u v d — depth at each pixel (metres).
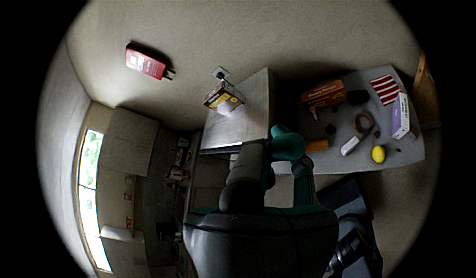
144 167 1.155
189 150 1.586
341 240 0.175
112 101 0.901
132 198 1.022
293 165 0.110
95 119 0.860
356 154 0.338
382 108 0.264
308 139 0.520
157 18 0.260
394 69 0.194
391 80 0.205
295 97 0.636
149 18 0.245
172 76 0.640
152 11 0.217
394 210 0.319
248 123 0.442
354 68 0.368
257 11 0.271
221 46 0.444
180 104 0.987
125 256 0.559
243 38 0.397
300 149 0.071
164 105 1.015
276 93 0.470
